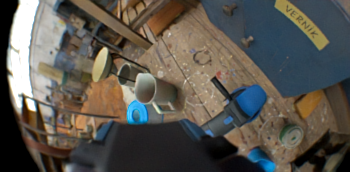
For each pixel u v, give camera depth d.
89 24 1.587
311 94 0.174
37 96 1.252
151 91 0.379
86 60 2.334
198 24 0.448
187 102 0.360
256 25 0.172
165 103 0.349
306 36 0.077
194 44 0.423
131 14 0.511
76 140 0.741
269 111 0.247
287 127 0.186
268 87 0.270
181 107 0.363
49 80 1.653
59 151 0.481
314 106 0.157
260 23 0.157
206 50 0.394
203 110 0.331
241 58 0.332
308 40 0.077
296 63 0.122
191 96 0.362
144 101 0.316
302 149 0.141
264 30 0.159
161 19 0.715
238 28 0.250
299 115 0.188
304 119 0.167
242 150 0.238
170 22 0.682
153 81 0.372
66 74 1.901
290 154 0.159
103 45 1.895
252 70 0.306
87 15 1.584
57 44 1.455
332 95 0.116
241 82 0.310
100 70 0.353
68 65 2.046
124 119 1.600
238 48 0.346
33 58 0.814
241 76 0.315
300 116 0.183
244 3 0.156
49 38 1.161
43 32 0.912
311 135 0.142
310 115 0.171
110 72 0.319
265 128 0.235
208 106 0.329
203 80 0.363
